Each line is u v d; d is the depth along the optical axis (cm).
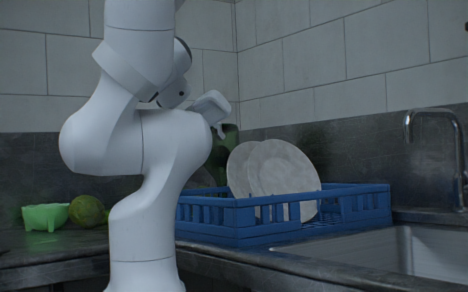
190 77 203.1
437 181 140.4
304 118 184.7
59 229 156.7
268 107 200.8
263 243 112.6
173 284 84.7
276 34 195.8
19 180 163.4
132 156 84.6
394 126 151.2
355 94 165.4
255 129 204.5
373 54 159.2
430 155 141.9
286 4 190.8
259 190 128.4
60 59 174.3
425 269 126.6
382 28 156.2
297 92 187.3
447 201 138.2
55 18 173.9
